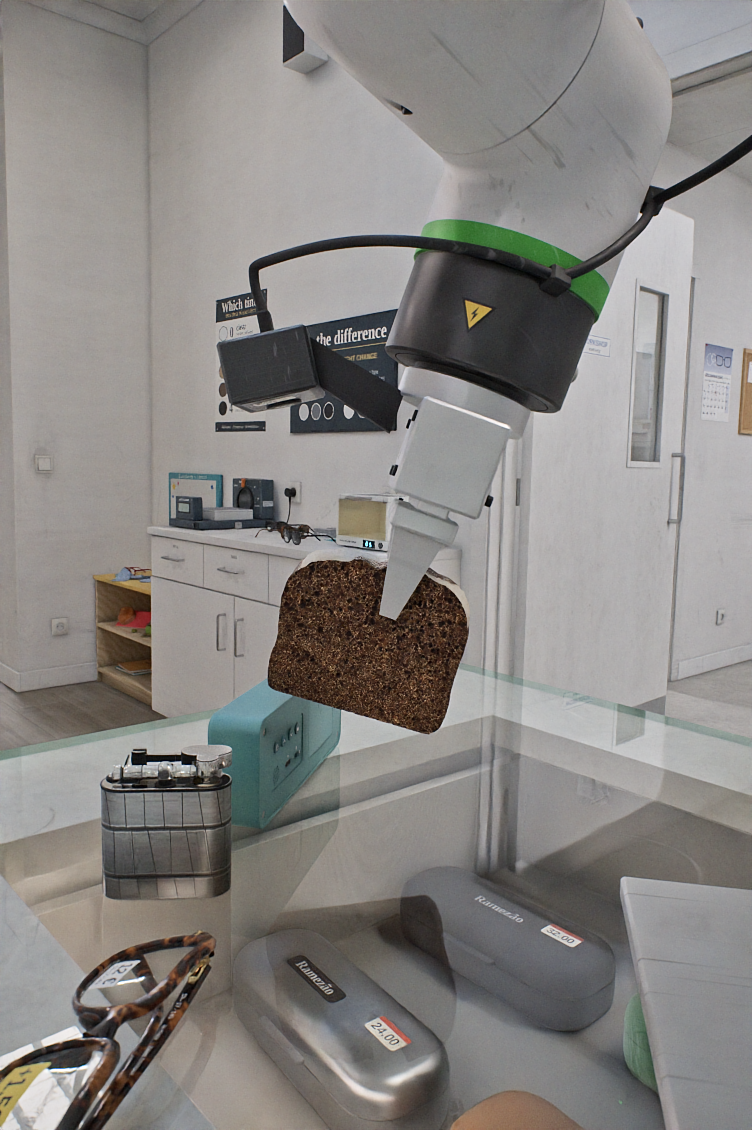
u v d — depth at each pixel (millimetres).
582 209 401
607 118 387
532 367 413
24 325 3978
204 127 3868
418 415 406
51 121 3969
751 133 3968
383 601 453
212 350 3924
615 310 2973
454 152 395
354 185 3100
